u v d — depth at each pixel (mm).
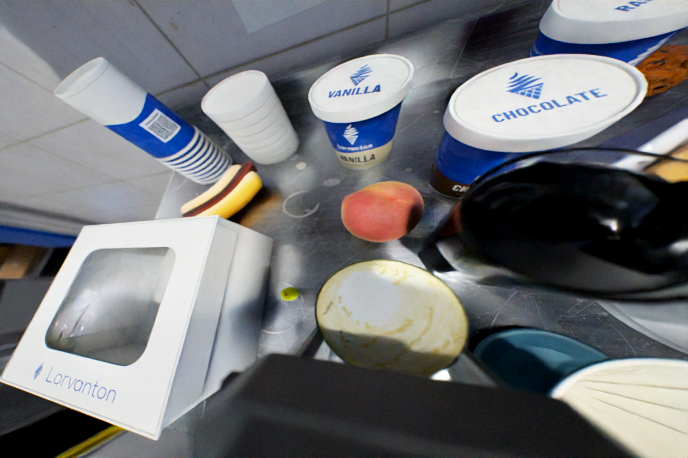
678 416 98
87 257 201
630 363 82
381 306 104
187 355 134
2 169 612
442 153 170
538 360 145
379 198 160
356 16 234
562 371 92
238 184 271
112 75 195
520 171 94
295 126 338
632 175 80
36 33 259
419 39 235
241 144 278
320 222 252
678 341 125
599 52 141
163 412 117
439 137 248
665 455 97
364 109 161
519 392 52
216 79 313
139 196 794
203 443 52
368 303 106
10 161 566
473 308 173
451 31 227
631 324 140
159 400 121
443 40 235
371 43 260
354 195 170
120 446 564
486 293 175
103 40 265
